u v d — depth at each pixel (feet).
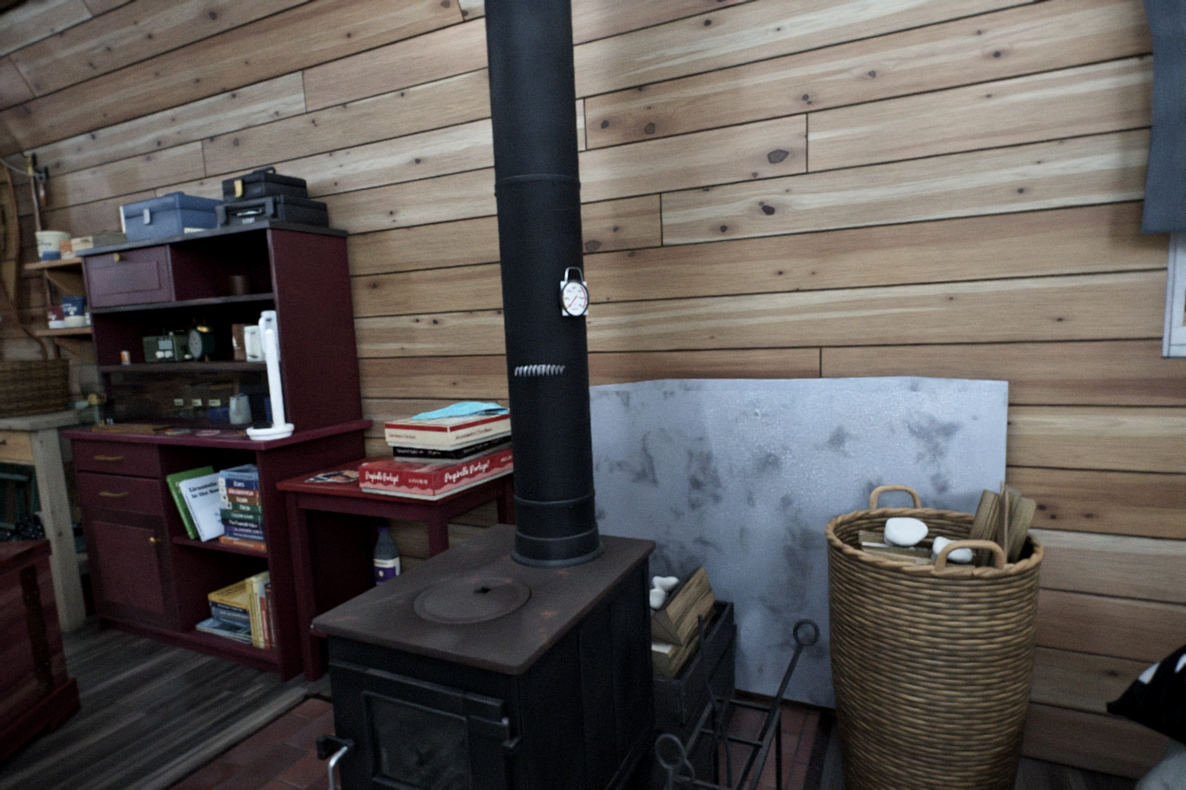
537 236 3.731
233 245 7.555
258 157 7.774
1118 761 4.840
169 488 7.235
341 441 7.322
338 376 7.270
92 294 7.919
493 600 3.519
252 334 6.957
